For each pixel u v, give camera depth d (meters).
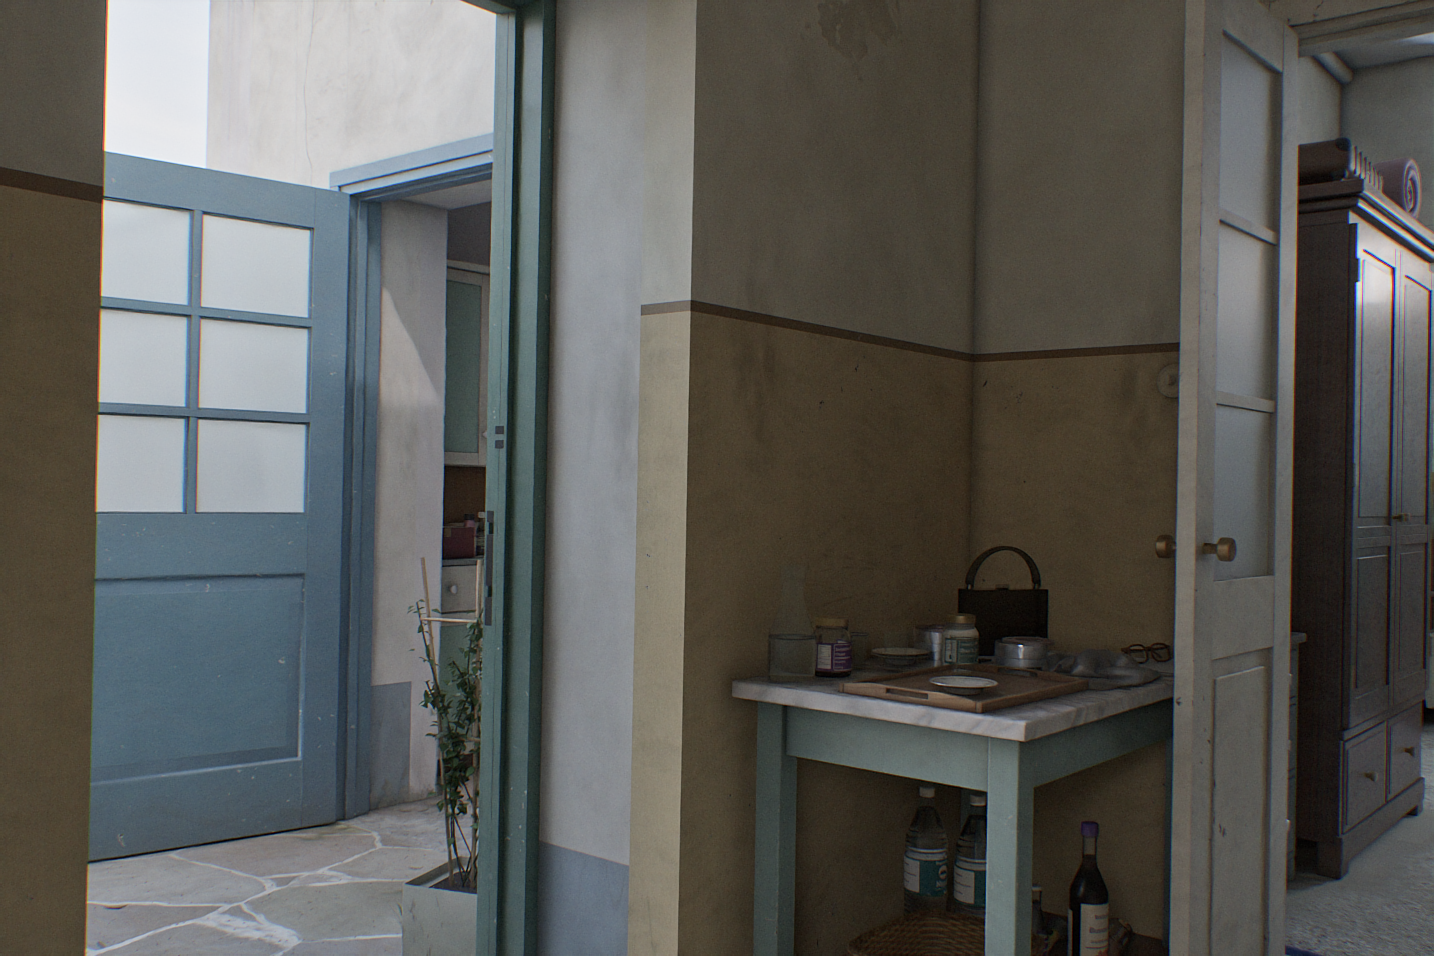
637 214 2.350
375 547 4.342
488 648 2.541
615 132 2.390
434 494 4.529
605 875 2.371
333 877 3.590
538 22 2.481
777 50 2.450
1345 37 2.574
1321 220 3.826
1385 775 4.200
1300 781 3.834
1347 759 3.806
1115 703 2.218
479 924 2.543
